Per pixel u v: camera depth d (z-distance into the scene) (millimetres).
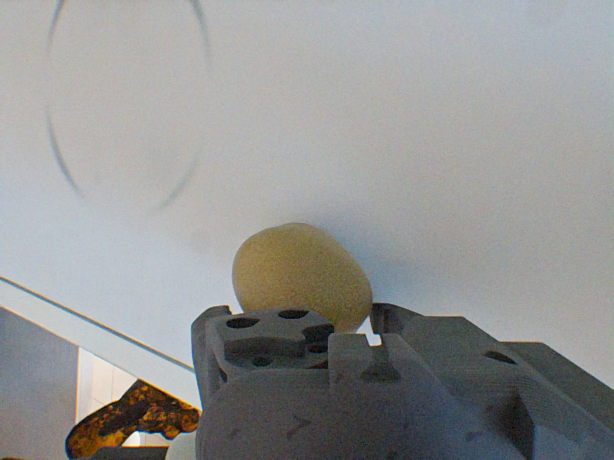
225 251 180
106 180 207
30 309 255
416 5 131
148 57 184
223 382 61
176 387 207
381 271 149
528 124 122
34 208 237
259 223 169
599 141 115
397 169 141
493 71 124
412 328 66
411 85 135
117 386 1563
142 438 1538
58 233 231
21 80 226
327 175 153
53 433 1378
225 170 173
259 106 162
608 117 113
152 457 73
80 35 201
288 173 160
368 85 141
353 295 120
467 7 125
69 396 1308
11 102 233
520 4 119
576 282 122
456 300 138
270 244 121
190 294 192
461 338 61
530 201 124
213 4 165
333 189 153
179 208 188
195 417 1358
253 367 58
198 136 177
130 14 185
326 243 128
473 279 135
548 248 124
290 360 60
